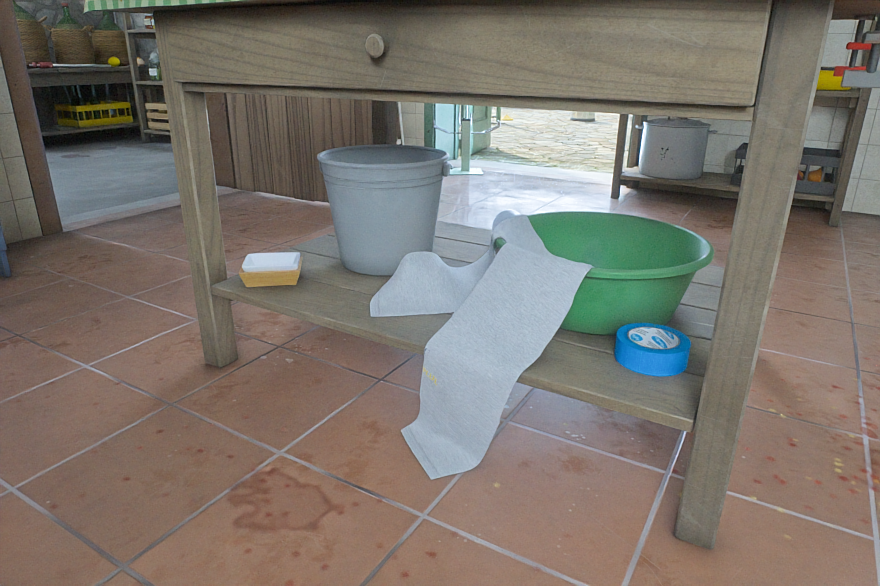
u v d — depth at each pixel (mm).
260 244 2210
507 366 938
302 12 907
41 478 987
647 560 838
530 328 974
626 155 4242
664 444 1090
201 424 1138
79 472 1003
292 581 800
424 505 938
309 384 1279
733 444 786
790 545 863
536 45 742
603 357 977
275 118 2766
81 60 4444
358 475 1004
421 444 1079
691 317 1129
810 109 632
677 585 798
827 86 2422
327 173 1272
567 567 826
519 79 767
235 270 1944
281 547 855
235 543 861
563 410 1193
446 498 954
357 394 1243
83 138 4916
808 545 863
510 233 1195
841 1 798
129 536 871
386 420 1156
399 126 3621
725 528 895
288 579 803
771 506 939
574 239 1312
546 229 1295
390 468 1022
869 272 1973
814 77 619
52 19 4580
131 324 1553
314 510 926
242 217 2570
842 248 2220
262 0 885
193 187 1191
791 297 1761
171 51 1081
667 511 929
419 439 1092
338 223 1315
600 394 870
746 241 702
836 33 2583
